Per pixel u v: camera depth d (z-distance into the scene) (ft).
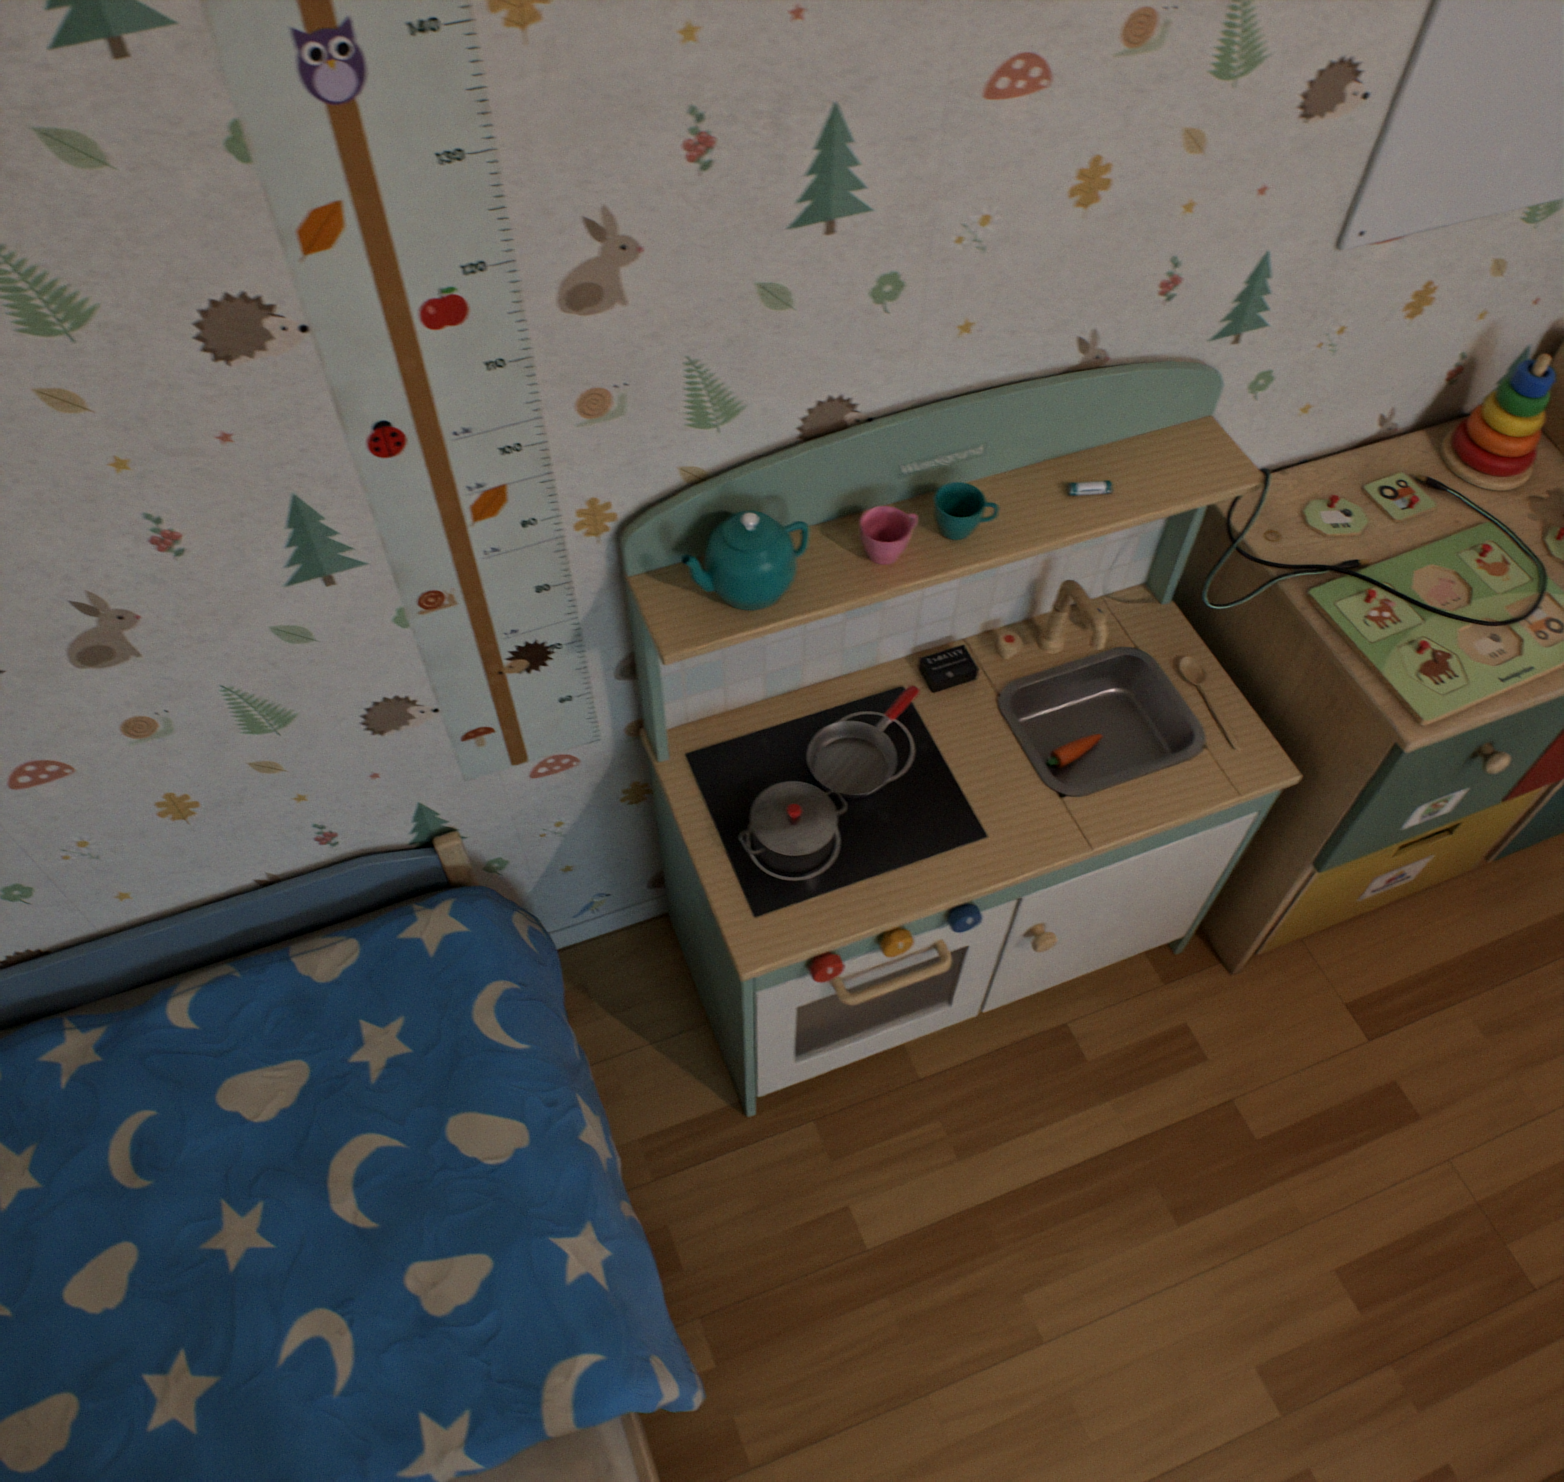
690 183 3.522
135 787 4.580
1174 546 5.493
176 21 2.739
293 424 3.656
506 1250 4.539
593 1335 4.422
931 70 3.515
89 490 3.571
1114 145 3.944
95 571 3.792
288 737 4.676
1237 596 5.529
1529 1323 5.578
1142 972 6.570
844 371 4.279
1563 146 4.625
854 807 5.119
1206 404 4.963
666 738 5.138
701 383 4.095
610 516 4.408
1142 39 3.677
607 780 5.651
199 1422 4.271
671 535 4.448
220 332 3.351
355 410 3.693
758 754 5.265
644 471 4.302
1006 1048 6.338
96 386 3.336
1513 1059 6.289
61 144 2.844
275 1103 4.919
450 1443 4.230
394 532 4.105
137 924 5.214
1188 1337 5.564
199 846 4.972
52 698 4.111
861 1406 5.413
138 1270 4.555
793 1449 5.317
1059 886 5.278
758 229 3.720
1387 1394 5.421
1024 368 4.581
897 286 4.076
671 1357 4.797
